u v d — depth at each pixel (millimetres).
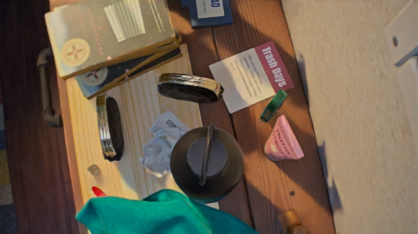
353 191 650
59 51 696
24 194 1585
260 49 833
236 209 779
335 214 764
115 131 746
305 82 808
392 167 497
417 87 369
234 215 777
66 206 1579
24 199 1582
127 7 714
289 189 785
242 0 854
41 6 1729
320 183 788
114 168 788
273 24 845
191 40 838
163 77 745
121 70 755
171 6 851
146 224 743
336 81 640
